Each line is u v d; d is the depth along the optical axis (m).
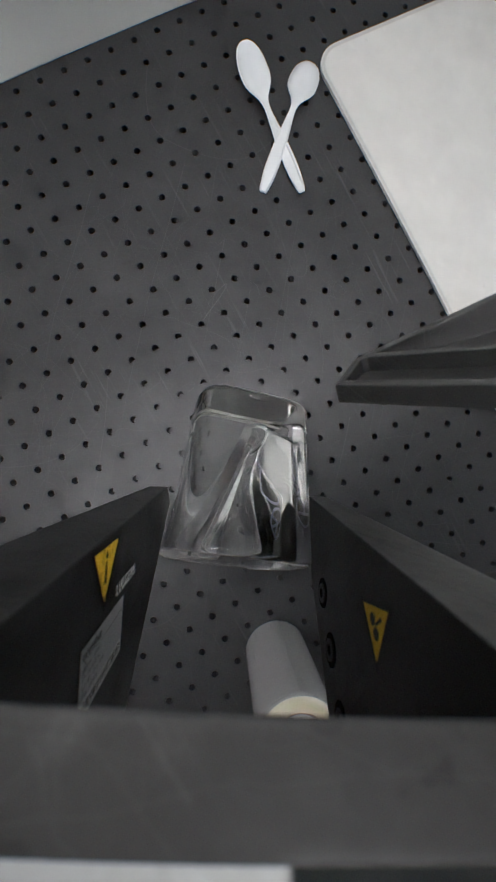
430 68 0.344
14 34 0.288
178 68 0.328
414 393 0.065
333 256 0.342
